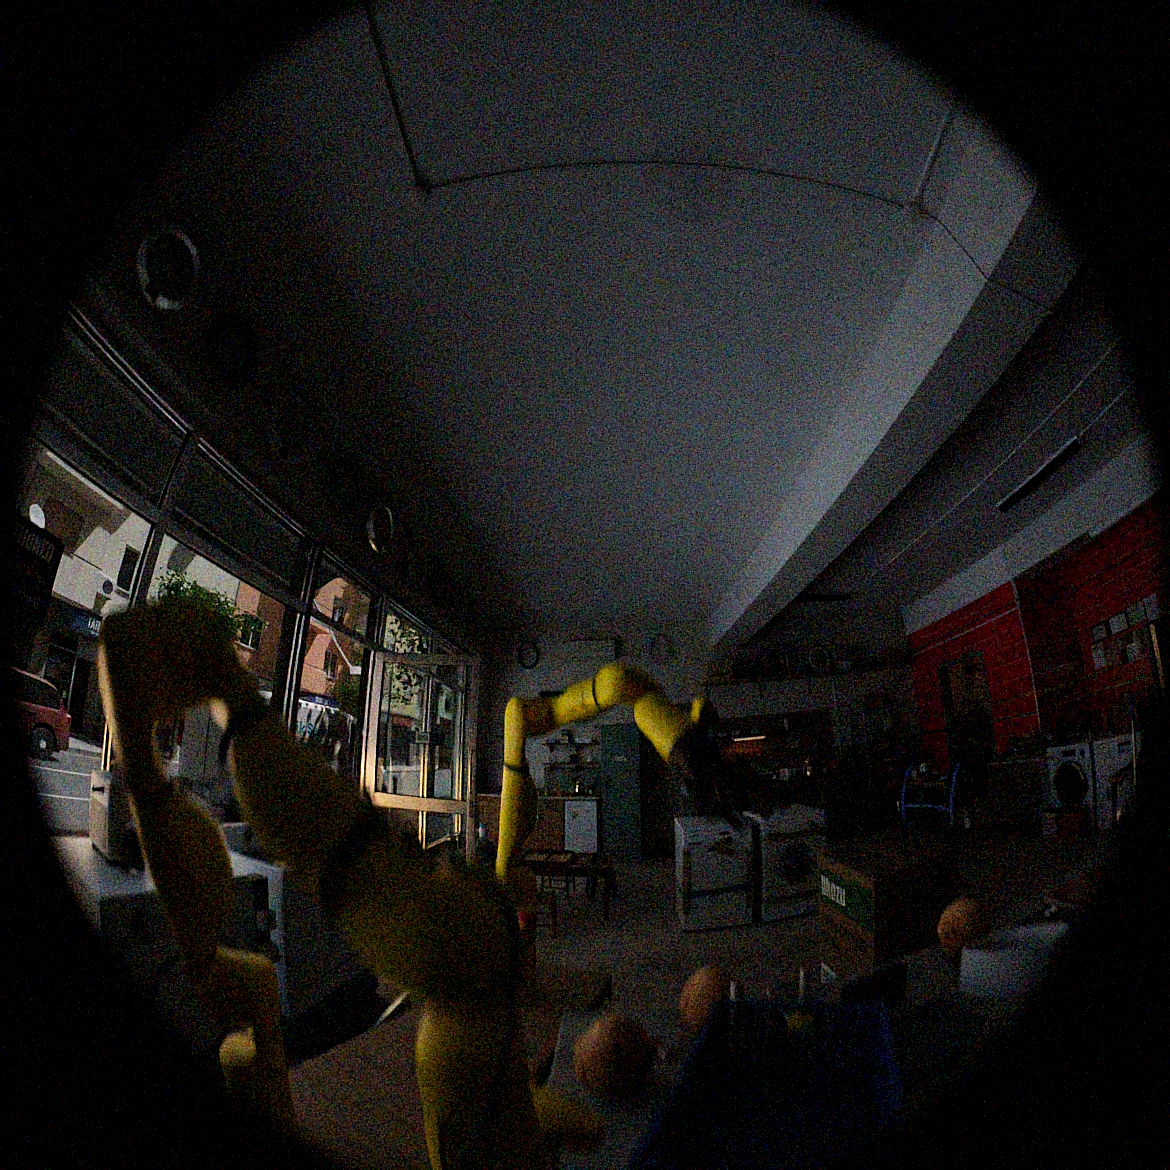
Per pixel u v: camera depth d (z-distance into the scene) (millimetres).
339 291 1608
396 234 1410
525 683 6463
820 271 1552
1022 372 1727
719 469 3067
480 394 2367
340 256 1444
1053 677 3361
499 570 4758
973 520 3508
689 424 2630
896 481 2301
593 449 2878
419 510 3534
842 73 750
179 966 602
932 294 1324
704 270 1641
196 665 241
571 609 6036
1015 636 3751
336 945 1389
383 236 1406
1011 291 967
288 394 1948
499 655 6631
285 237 1279
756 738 5808
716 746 605
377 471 2982
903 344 1623
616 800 5384
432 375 2196
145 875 668
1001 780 3244
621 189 1316
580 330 1981
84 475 916
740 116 998
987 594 4290
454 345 2020
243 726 219
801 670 5934
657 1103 362
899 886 1255
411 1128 347
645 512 3654
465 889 184
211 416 1514
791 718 5859
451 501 3430
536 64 864
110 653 179
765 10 622
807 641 6389
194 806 256
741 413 2509
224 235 1154
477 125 1049
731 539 4105
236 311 1529
